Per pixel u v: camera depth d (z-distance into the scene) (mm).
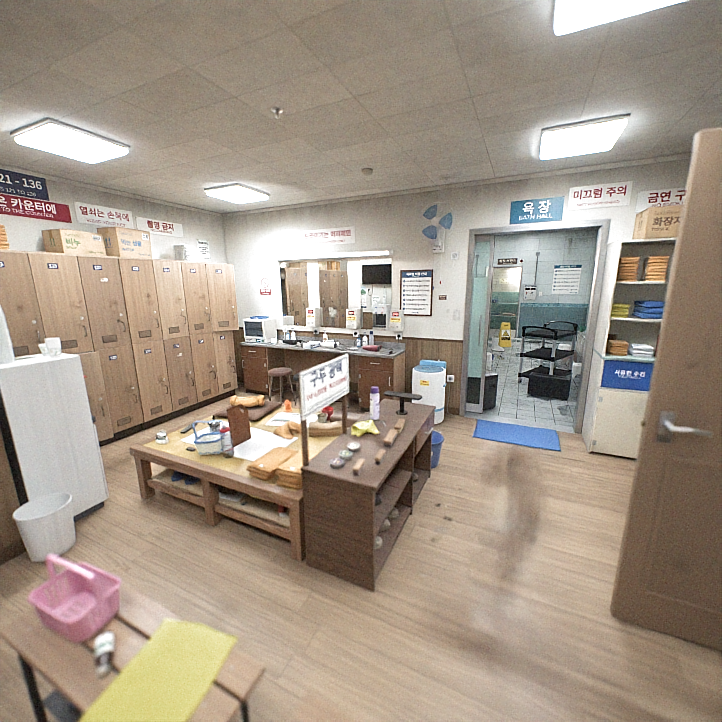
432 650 1474
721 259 1205
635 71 1711
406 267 4006
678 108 2084
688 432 1344
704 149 1168
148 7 1288
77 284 3045
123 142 2496
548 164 3055
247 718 1097
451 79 1763
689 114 2160
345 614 1639
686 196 1222
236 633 1555
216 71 1678
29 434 2038
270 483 1996
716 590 1411
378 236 4075
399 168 3121
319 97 1921
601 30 1429
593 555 1978
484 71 1699
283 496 1882
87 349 3158
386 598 1721
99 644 1053
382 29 1411
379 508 1901
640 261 3071
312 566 1909
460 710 1267
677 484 1393
